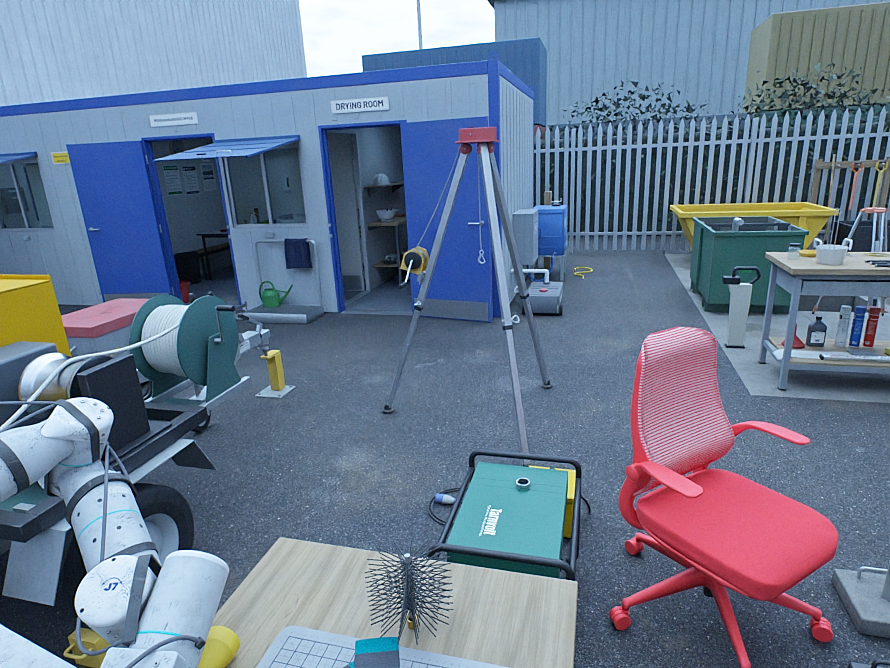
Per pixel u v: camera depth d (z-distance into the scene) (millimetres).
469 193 5475
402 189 8609
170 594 794
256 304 6756
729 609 1882
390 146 8054
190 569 821
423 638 951
